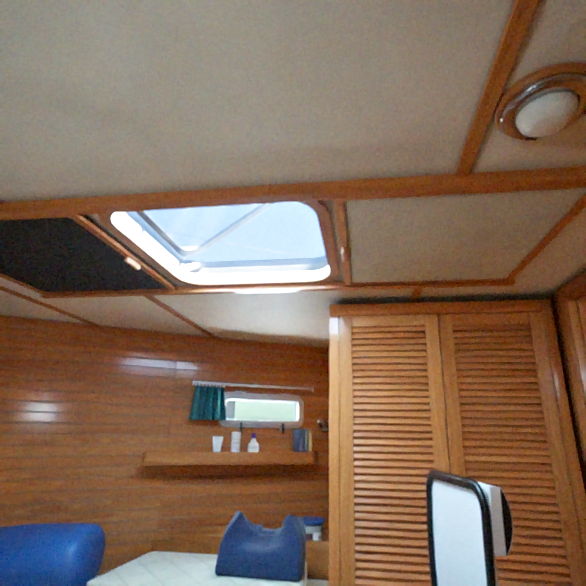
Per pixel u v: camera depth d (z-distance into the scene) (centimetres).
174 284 169.5
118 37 62.1
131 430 233.9
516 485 151.4
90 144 85.8
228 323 231.0
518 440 156.8
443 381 166.8
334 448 163.7
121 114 77.4
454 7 56.7
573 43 61.8
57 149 87.6
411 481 156.6
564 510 146.7
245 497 246.7
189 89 71.3
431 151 86.0
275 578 167.0
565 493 148.2
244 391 265.1
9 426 210.9
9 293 182.6
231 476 247.3
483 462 156.1
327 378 287.7
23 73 69.0
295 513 254.3
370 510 155.4
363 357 175.0
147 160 90.7
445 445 158.5
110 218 114.7
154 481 231.8
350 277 151.3
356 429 165.2
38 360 224.0
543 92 67.5
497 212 105.7
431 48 62.8
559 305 165.0
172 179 97.5
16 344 221.8
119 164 92.2
